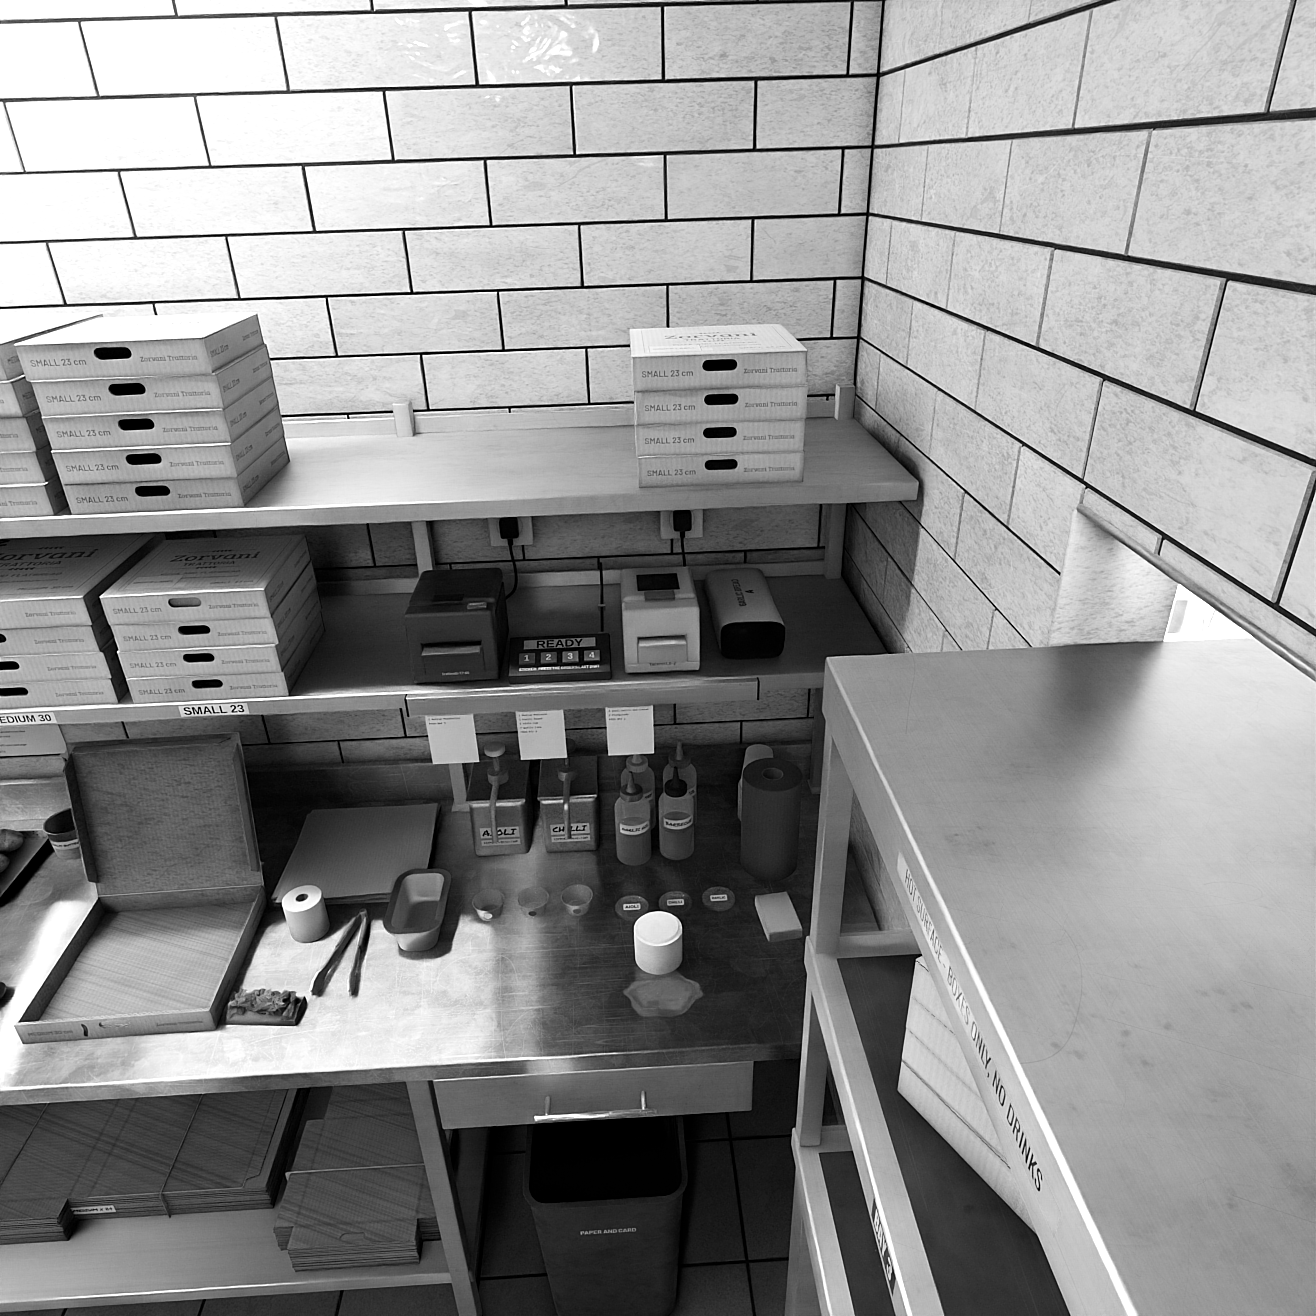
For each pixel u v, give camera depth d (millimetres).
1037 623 1048
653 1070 1547
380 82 1508
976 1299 804
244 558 1551
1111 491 880
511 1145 2359
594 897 1843
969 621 1252
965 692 923
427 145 1553
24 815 2114
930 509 1385
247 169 1557
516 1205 2222
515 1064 1518
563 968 1681
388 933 1771
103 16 1451
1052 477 996
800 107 1553
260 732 2075
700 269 1664
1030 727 863
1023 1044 556
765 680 1548
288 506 1375
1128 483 850
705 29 1495
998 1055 568
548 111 1539
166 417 1308
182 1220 1957
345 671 1598
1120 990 590
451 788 2134
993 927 641
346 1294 2057
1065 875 685
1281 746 825
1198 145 728
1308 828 725
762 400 1349
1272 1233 455
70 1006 1632
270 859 1973
